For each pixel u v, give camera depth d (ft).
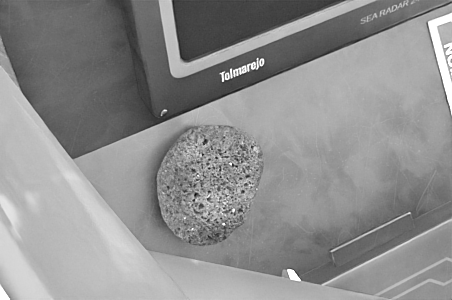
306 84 1.666
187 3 1.313
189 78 1.424
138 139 1.551
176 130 1.576
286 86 1.651
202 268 0.380
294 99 1.659
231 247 1.632
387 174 1.746
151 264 0.183
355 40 1.592
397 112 1.745
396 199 1.758
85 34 1.321
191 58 1.406
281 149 1.656
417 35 1.749
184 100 1.458
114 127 1.507
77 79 1.379
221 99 1.604
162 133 1.567
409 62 1.747
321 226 1.699
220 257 1.625
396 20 1.611
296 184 1.673
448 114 1.789
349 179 1.715
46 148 0.177
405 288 1.488
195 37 1.375
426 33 1.756
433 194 1.790
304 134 1.672
